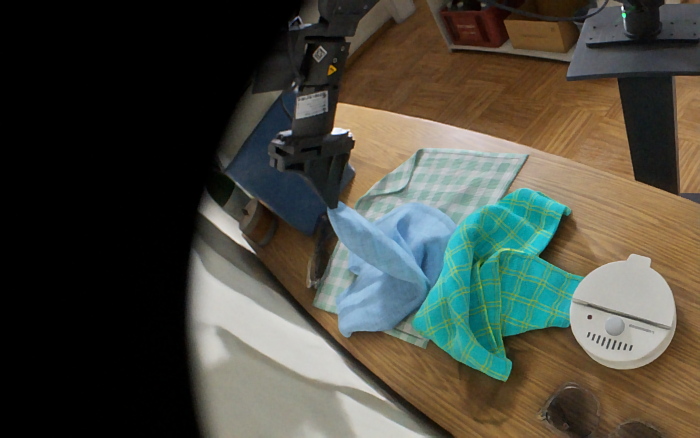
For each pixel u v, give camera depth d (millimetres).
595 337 476
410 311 520
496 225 531
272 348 298
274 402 209
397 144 642
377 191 600
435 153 623
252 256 627
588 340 475
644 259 501
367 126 672
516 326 501
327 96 298
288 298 588
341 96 2015
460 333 455
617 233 557
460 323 451
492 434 478
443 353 512
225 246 460
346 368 482
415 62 2022
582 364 504
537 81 1838
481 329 494
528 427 481
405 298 522
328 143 327
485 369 472
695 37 648
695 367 499
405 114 1848
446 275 467
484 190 589
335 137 332
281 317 431
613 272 497
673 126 849
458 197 584
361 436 296
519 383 497
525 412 487
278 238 599
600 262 544
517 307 503
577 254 549
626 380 496
